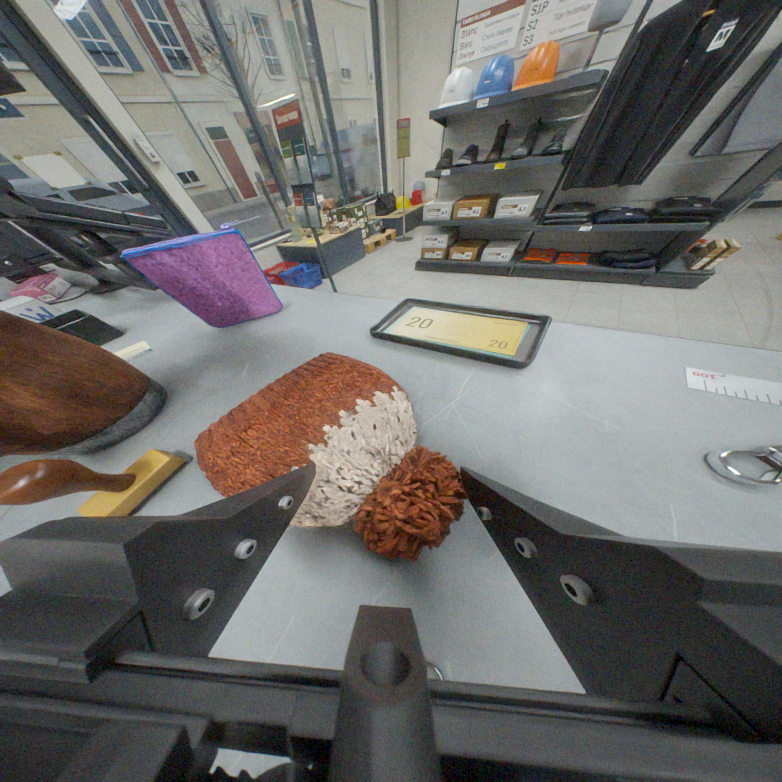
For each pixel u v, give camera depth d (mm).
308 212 1506
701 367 166
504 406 166
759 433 131
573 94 1291
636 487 121
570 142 1434
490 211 1837
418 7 2211
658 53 969
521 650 89
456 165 1598
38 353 138
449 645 92
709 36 896
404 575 109
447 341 219
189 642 51
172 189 1651
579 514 116
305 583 112
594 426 147
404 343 228
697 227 1315
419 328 240
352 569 113
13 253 539
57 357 145
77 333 299
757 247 1814
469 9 1206
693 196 1385
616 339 197
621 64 1019
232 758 81
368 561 114
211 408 205
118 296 472
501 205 1639
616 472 127
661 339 190
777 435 129
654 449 132
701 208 1270
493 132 1539
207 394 220
